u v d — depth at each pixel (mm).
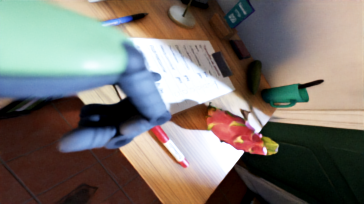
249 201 1053
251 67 336
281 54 342
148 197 731
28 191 519
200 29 292
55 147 593
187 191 169
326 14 244
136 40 188
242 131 155
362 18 217
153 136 166
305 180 560
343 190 449
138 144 154
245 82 330
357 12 217
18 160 527
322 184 499
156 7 237
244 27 376
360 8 213
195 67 239
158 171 157
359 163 352
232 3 363
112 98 153
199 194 176
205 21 313
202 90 231
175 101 194
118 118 67
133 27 198
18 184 510
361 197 404
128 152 146
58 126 619
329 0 232
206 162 197
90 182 622
